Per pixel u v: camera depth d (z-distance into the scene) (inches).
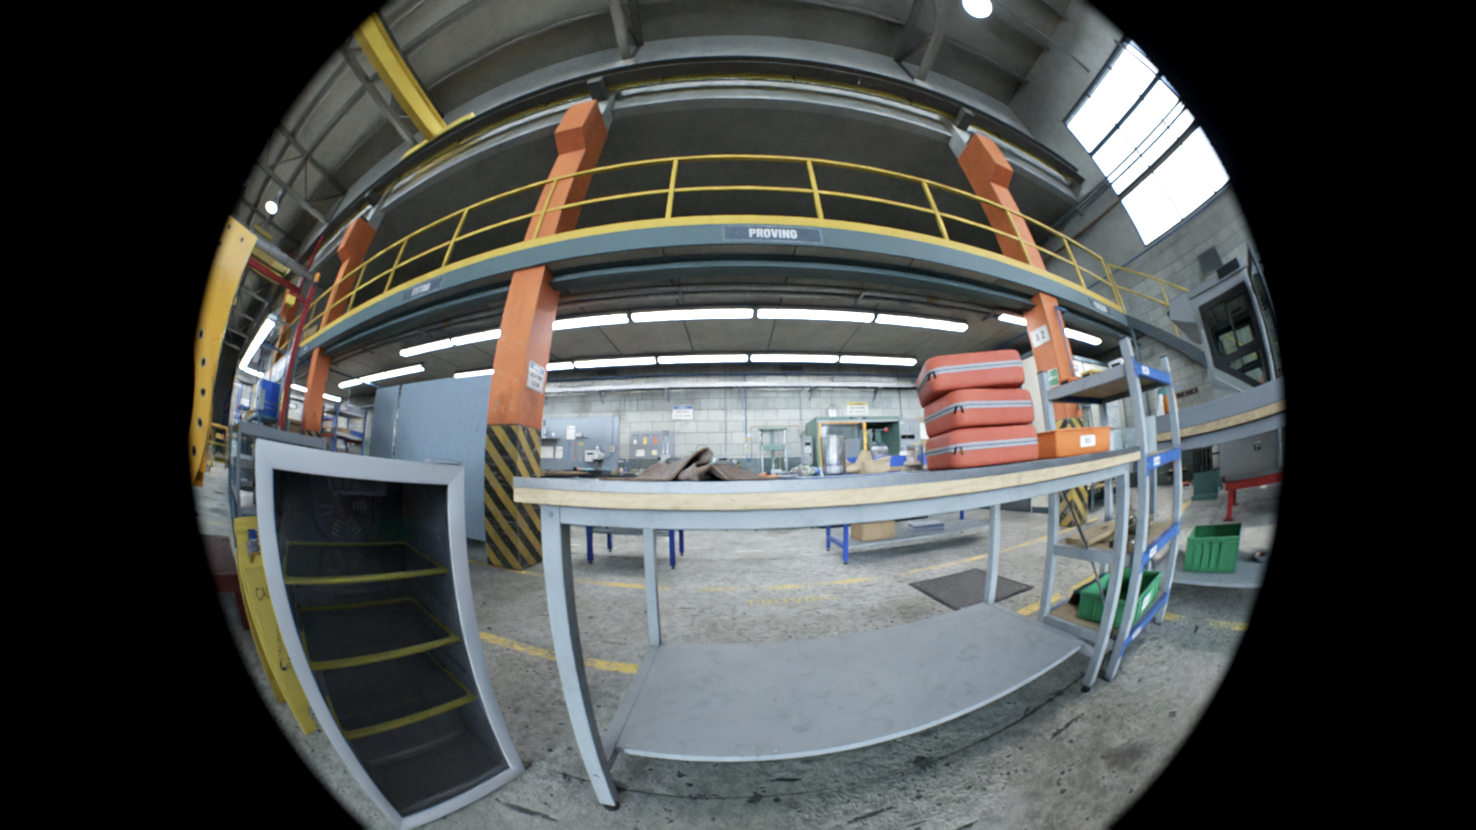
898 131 147.14
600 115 121.99
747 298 145.03
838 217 245.47
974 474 18.91
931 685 26.95
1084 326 119.62
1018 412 22.53
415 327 128.05
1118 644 16.39
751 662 38.79
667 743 21.77
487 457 95.35
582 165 119.17
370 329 111.67
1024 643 28.06
